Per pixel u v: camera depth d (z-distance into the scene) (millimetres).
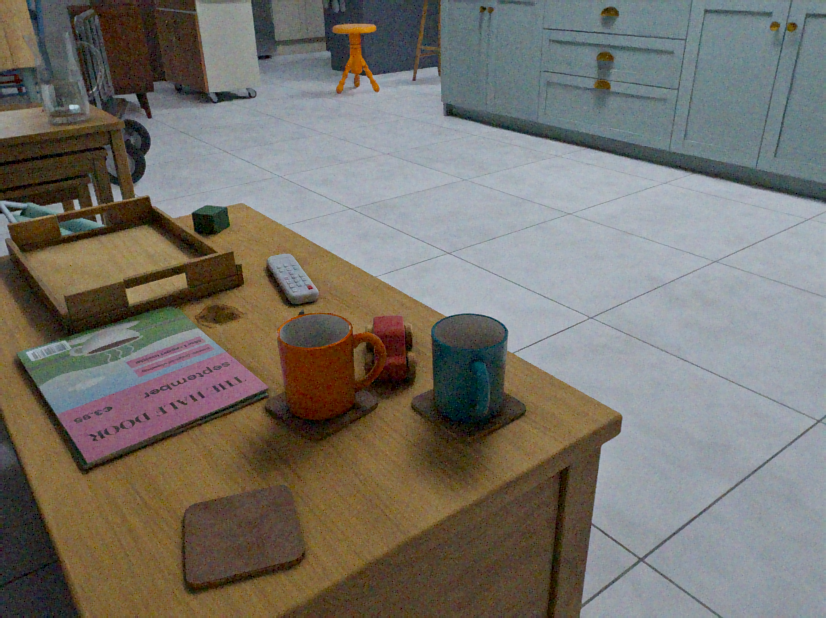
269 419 786
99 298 976
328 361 736
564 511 803
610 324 1841
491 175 3104
